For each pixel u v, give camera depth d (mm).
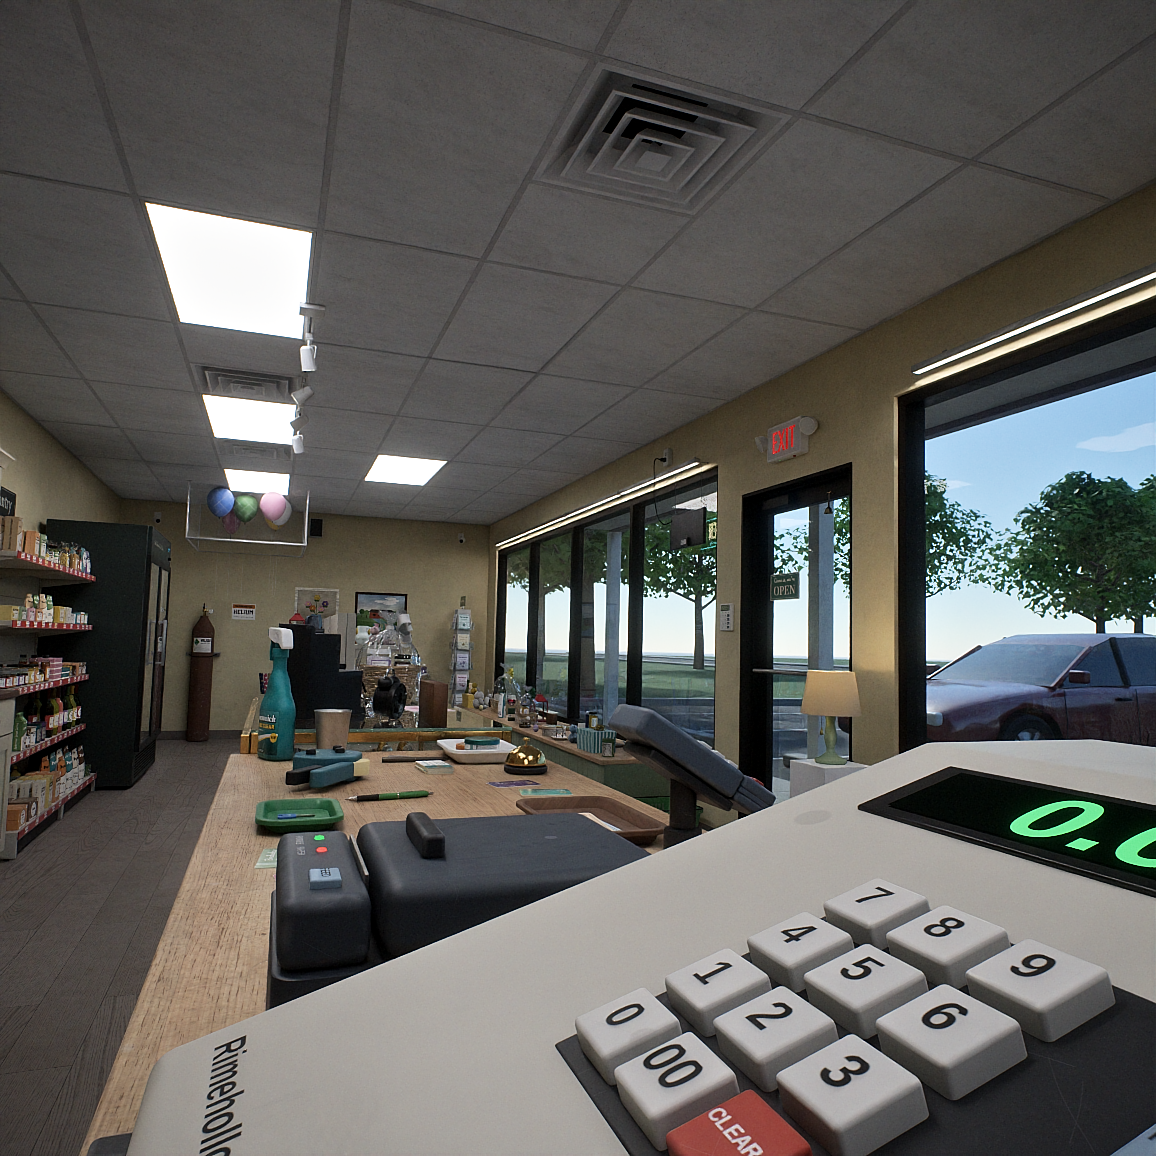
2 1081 2164
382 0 1947
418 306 3729
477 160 2587
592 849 449
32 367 4733
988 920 191
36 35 2093
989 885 207
